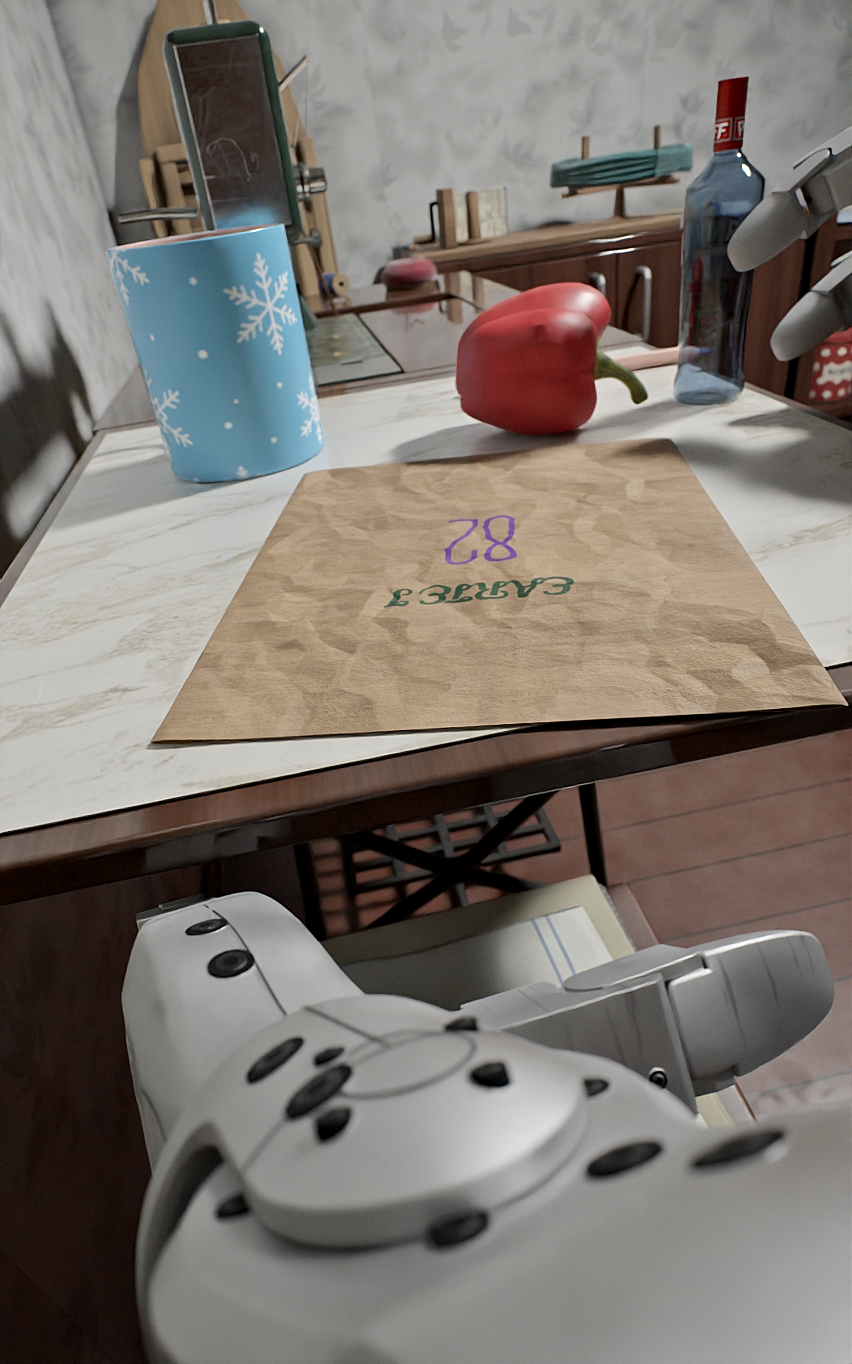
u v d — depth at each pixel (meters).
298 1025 0.108
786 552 0.297
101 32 1.355
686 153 1.323
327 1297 0.060
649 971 0.152
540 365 0.418
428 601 0.296
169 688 0.268
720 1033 0.152
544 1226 0.060
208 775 0.225
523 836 1.075
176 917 0.171
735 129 0.398
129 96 1.408
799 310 0.418
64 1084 0.608
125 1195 0.678
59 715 0.262
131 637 0.303
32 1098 0.556
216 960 0.141
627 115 1.555
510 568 0.311
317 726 0.237
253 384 0.427
